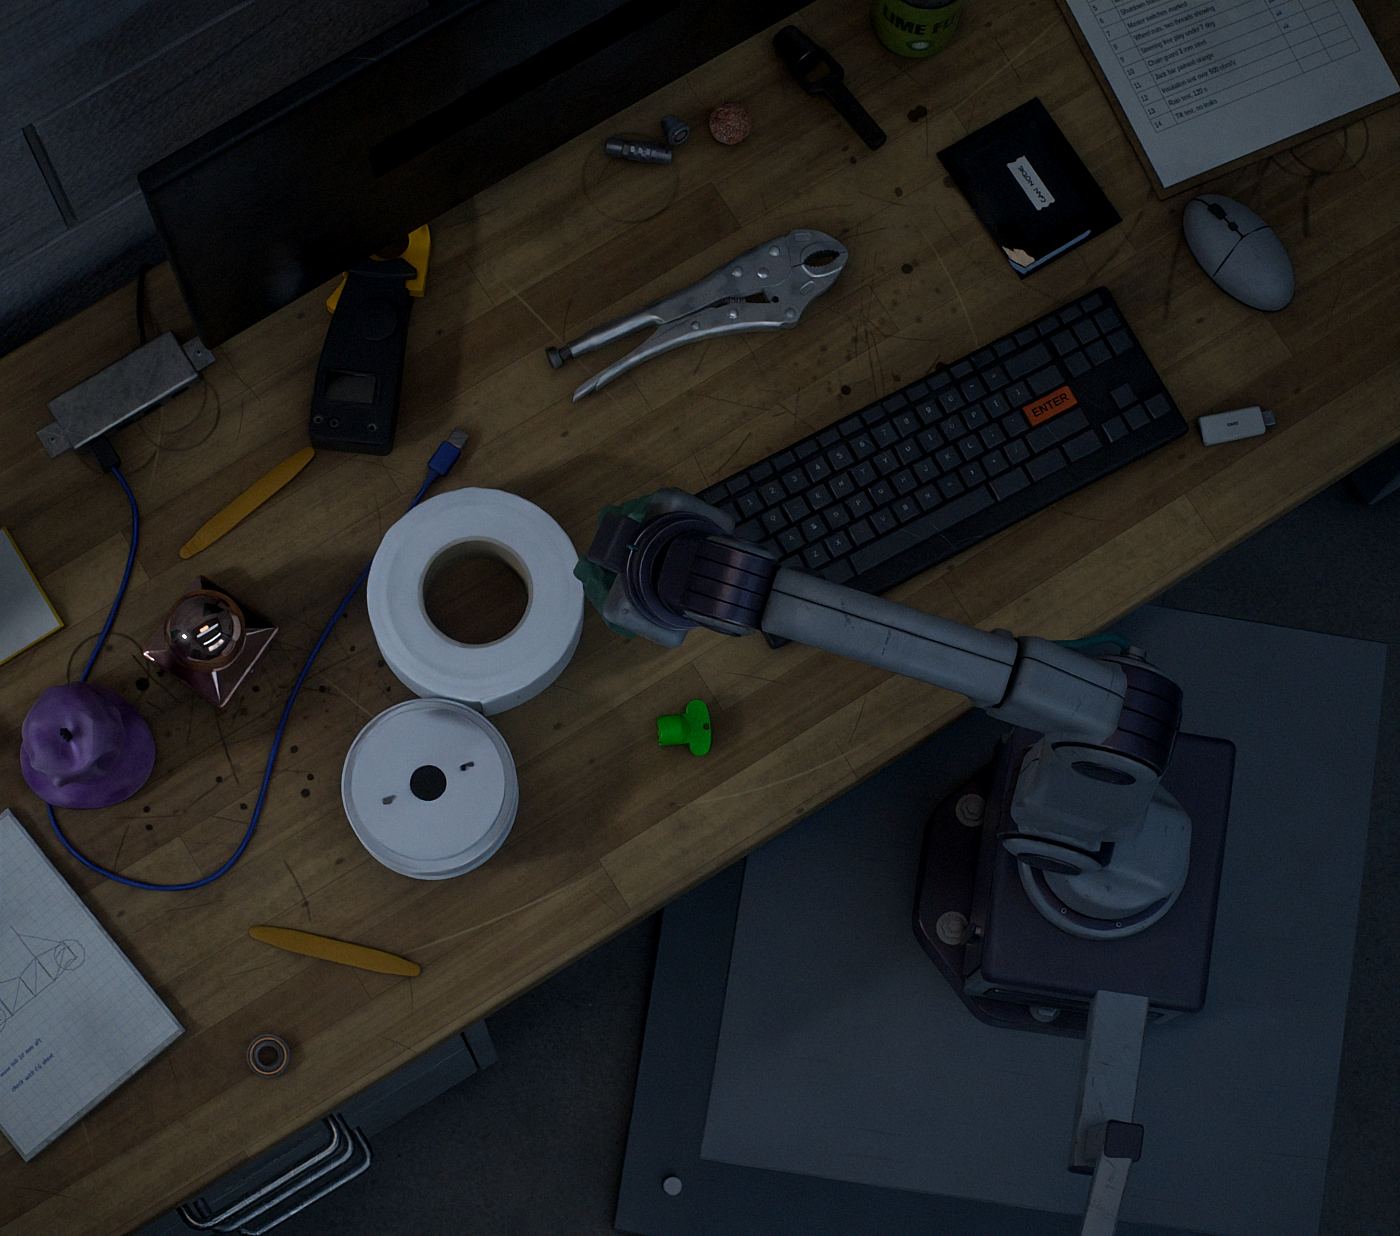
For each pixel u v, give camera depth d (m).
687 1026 2.877
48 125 2.020
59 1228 2.103
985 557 2.236
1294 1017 2.368
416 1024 2.145
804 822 2.386
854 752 2.200
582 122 2.125
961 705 2.211
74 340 2.244
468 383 2.249
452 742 2.133
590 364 2.256
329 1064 2.137
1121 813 1.886
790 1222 2.840
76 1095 2.116
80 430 2.207
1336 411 2.271
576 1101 2.870
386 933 2.159
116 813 2.169
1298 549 3.016
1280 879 2.391
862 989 2.360
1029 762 1.967
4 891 2.145
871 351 2.266
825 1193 2.848
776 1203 2.844
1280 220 2.303
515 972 2.156
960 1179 2.331
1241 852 2.395
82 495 2.219
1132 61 2.321
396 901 2.164
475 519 2.172
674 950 2.892
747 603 1.675
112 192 2.183
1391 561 3.017
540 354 2.256
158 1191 2.112
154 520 2.217
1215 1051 2.360
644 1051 2.870
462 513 2.172
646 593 1.755
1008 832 2.015
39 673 2.189
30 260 2.205
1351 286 2.294
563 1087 2.873
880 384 2.261
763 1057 2.345
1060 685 1.693
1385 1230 2.872
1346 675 2.430
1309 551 3.016
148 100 2.079
